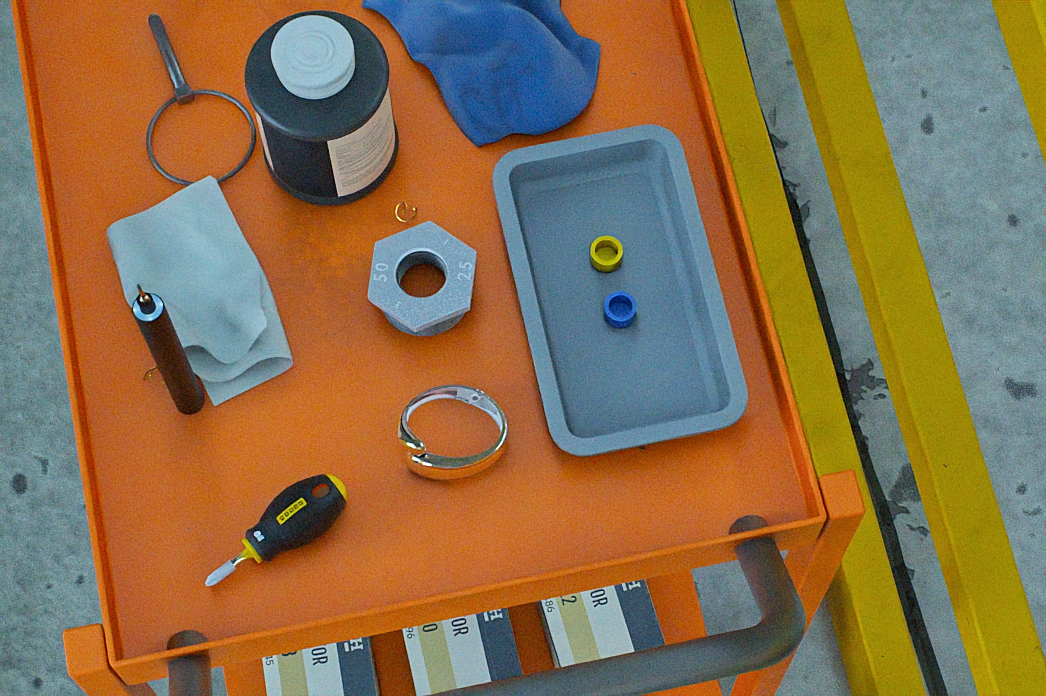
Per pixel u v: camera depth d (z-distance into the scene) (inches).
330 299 52.99
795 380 78.39
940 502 60.67
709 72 82.86
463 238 53.56
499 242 53.52
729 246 53.47
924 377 61.95
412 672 71.80
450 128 54.64
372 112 50.43
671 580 75.75
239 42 55.52
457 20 53.86
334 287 53.10
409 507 51.10
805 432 77.81
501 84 53.81
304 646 50.39
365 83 50.46
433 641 72.17
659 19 55.73
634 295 52.84
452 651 72.04
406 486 51.29
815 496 49.96
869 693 75.74
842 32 65.92
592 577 50.05
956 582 60.43
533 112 53.89
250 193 54.00
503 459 51.52
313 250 53.45
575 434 51.46
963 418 61.51
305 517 49.60
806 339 78.95
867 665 75.10
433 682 71.68
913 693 74.32
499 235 53.59
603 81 55.10
